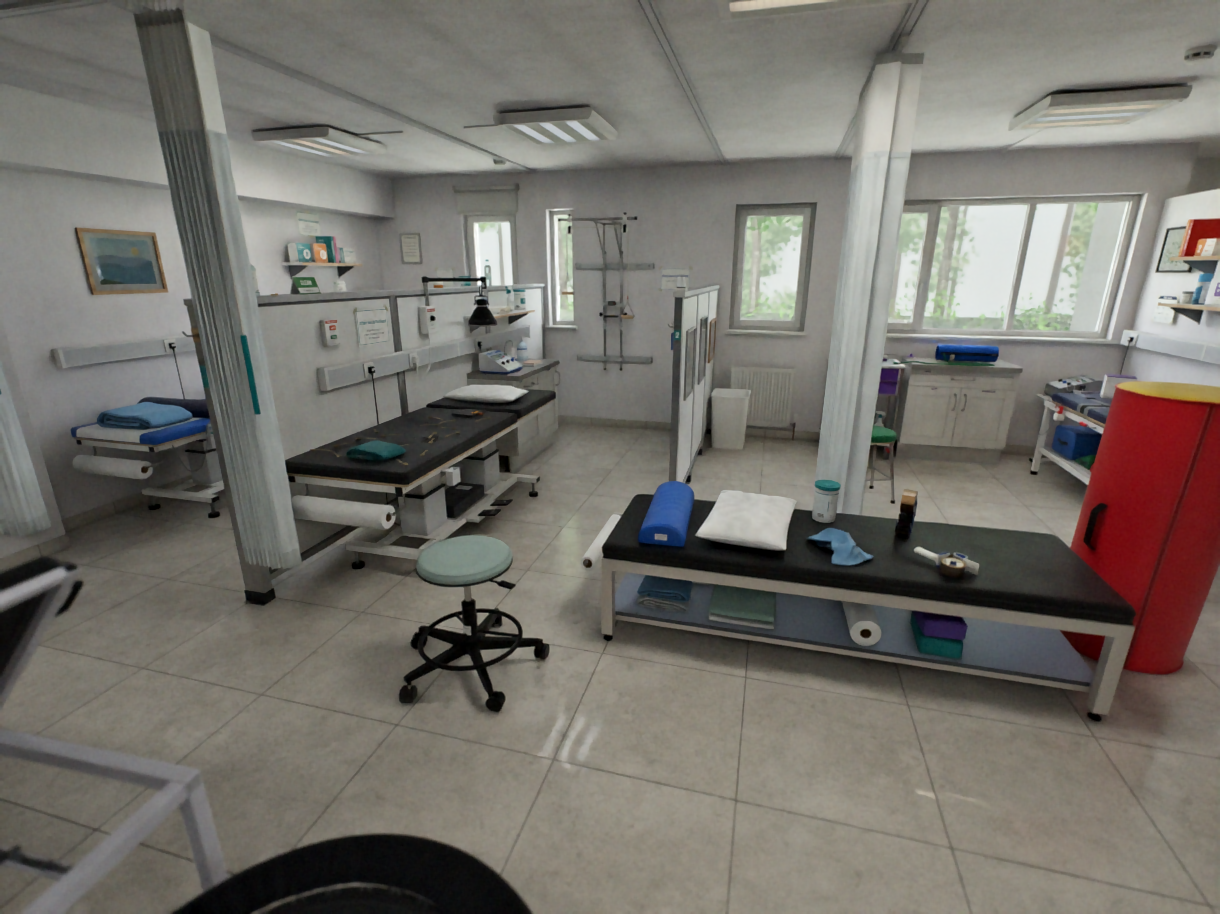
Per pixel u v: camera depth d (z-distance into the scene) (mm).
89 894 1543
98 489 3870
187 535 3650
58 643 2587
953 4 2144
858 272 2683
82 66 2797
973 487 4479
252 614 2808
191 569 3233
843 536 2399
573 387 6254
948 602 2158
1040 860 1635
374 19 2275
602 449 5435
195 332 2510
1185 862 1630
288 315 2887
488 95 3250
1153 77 2942
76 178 3609
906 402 4985
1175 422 2133
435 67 2807
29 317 3437
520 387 4657
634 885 1567
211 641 2602
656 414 6098
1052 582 2170
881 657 2343
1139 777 1904
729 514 2524
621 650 2542
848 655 2510
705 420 5404
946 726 2118
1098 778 1900
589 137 3937
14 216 3332
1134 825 1739
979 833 1713
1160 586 2280
